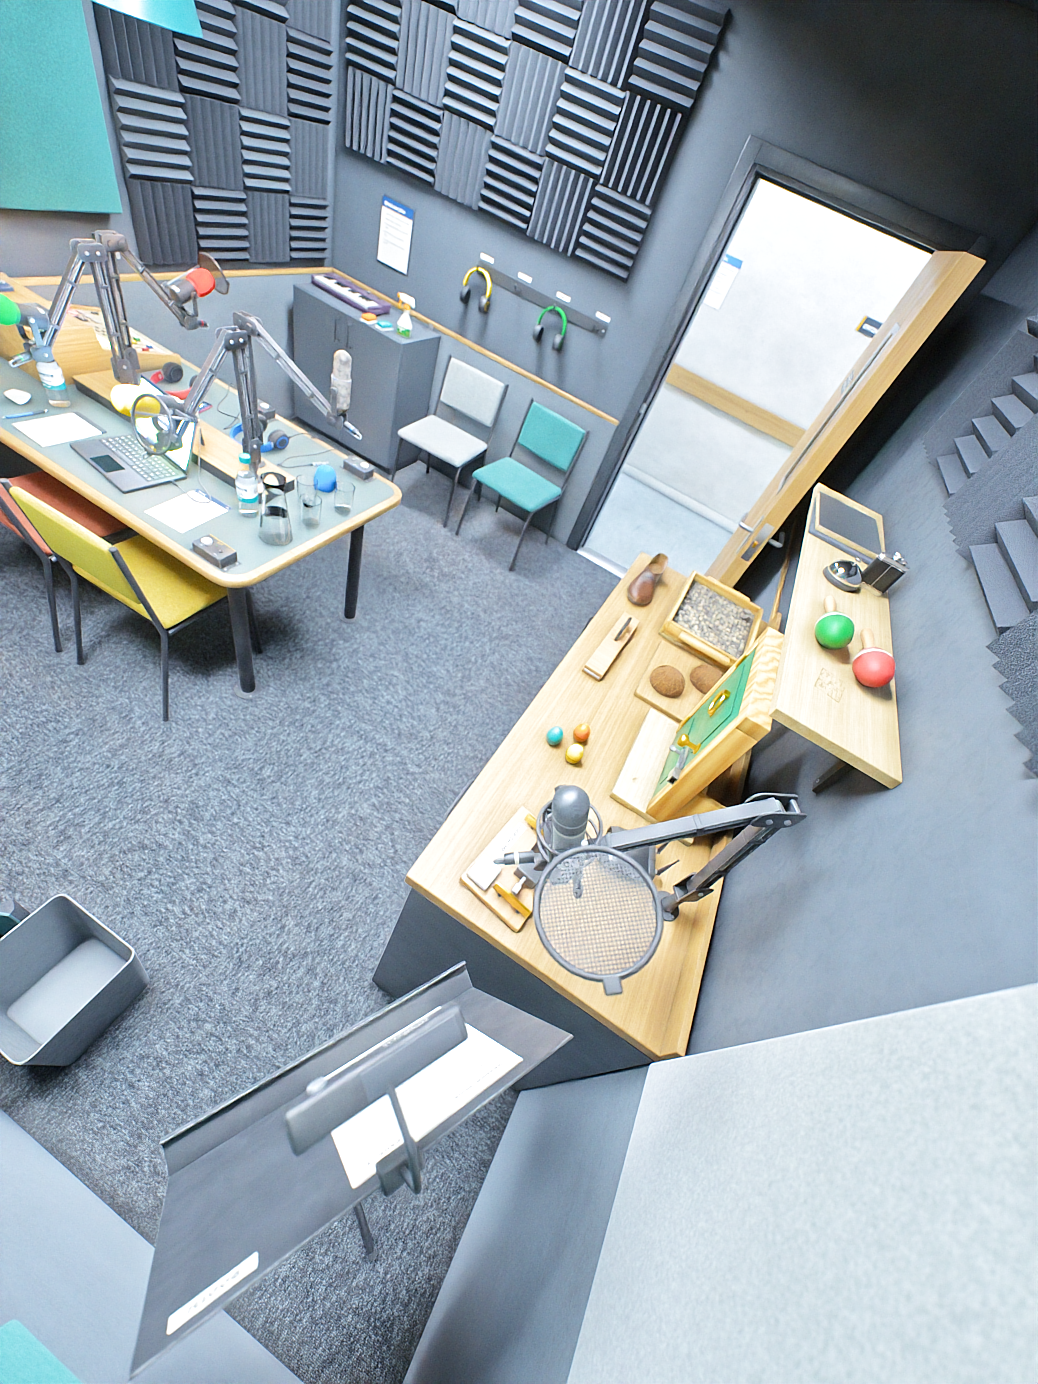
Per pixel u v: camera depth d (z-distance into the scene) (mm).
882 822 808
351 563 2366
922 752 816
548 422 3107
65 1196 1097
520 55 2331
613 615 1769
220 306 2847
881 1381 368
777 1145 562
